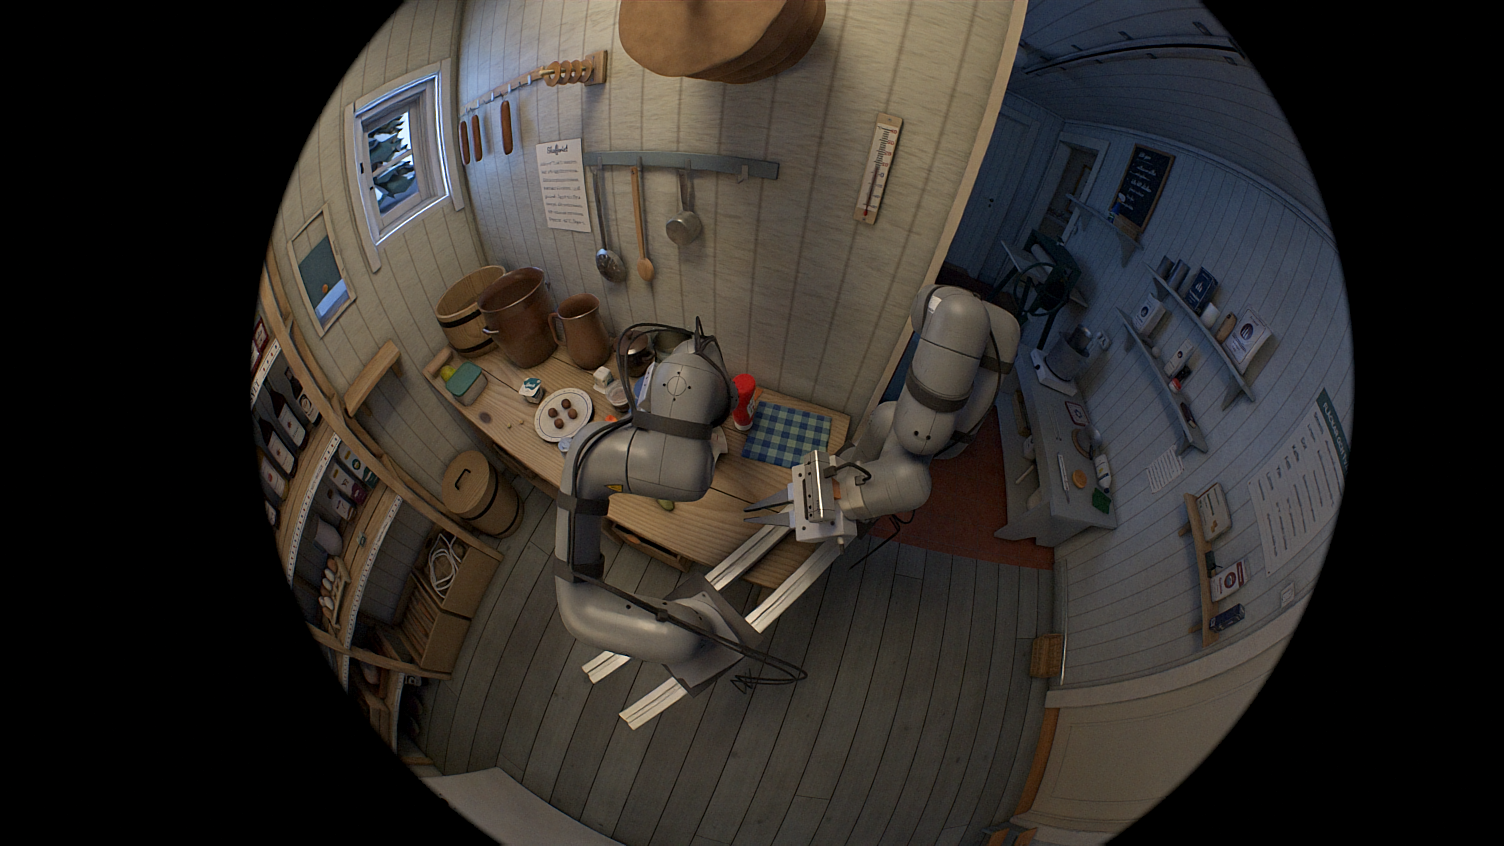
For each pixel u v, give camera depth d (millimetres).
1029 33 749
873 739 815
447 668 475
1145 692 372
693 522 660
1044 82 1357
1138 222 1225
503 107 432
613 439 317
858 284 656
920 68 345
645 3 194
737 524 676
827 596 1263
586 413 770
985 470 1827
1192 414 776
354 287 328
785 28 246
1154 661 446
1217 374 651
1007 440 1830
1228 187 420
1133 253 1308
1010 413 1996
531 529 1165
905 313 670
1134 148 1121
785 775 674
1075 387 1625
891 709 917
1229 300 571
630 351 820
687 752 690
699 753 697
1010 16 219
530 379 758
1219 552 412
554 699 677
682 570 1213
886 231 564
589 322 783
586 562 287
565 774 413
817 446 841
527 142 549
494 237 825
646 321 904
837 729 848
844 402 904
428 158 470
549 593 1002
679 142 526
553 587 1026
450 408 915
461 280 799
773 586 597
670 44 240
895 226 552
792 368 871
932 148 436
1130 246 1300
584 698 736
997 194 3065
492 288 724
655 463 314
